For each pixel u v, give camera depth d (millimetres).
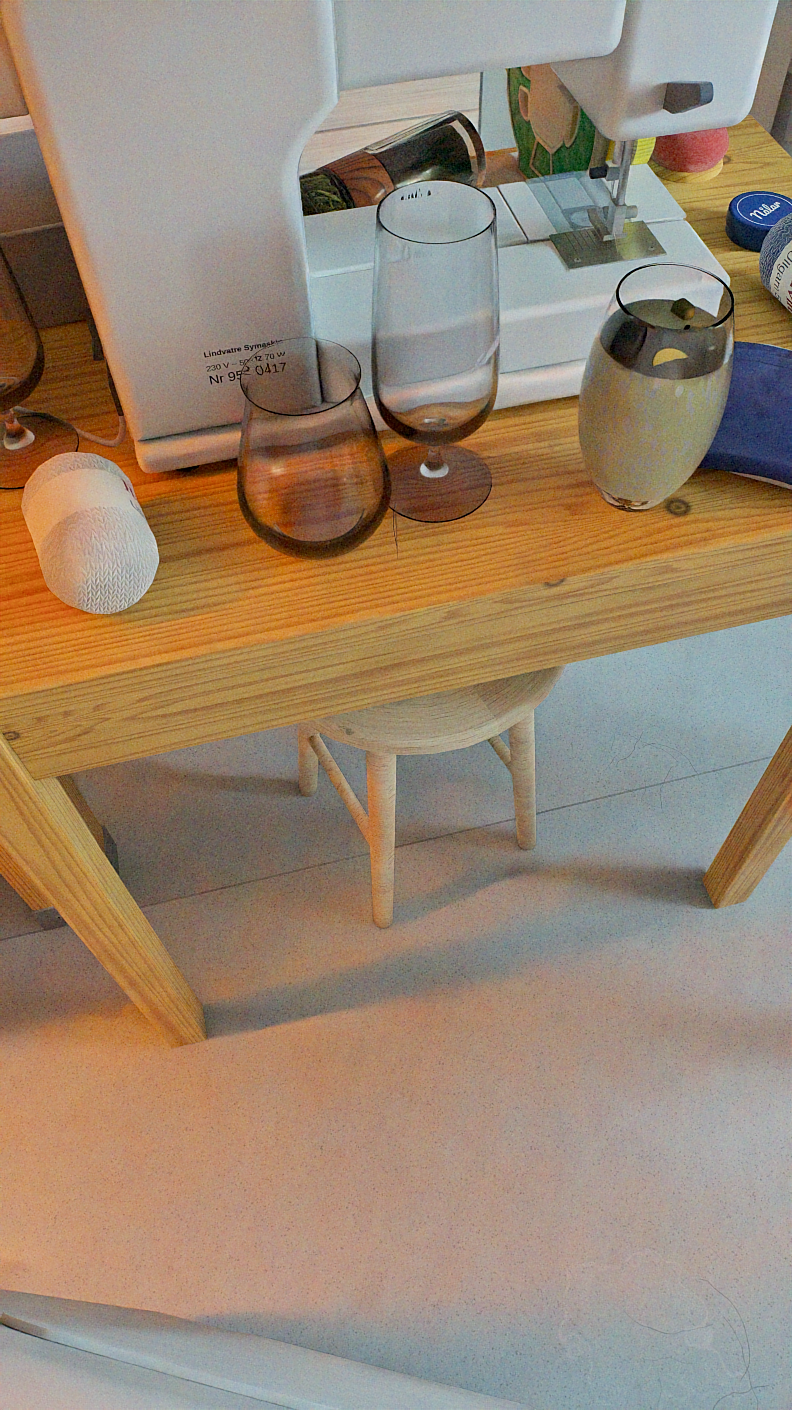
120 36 430
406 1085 1135
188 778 1369
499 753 1189
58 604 586
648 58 509
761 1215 1050
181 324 553
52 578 540
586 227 666
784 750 980
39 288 706
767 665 1455
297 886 1276
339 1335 998
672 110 524
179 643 568
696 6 493
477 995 1192
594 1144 1095
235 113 469
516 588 587
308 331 581
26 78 437
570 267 634
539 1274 1025
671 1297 1010
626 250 644
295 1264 1035
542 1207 1061
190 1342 506
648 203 677
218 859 1300
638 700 1426
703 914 1243
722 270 632
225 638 569
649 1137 1098
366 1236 1049
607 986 1194
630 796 1339
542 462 645
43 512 547
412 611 579
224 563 601
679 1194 1064
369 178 735
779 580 681
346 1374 599
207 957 1225
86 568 530
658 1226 1047
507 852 1297
